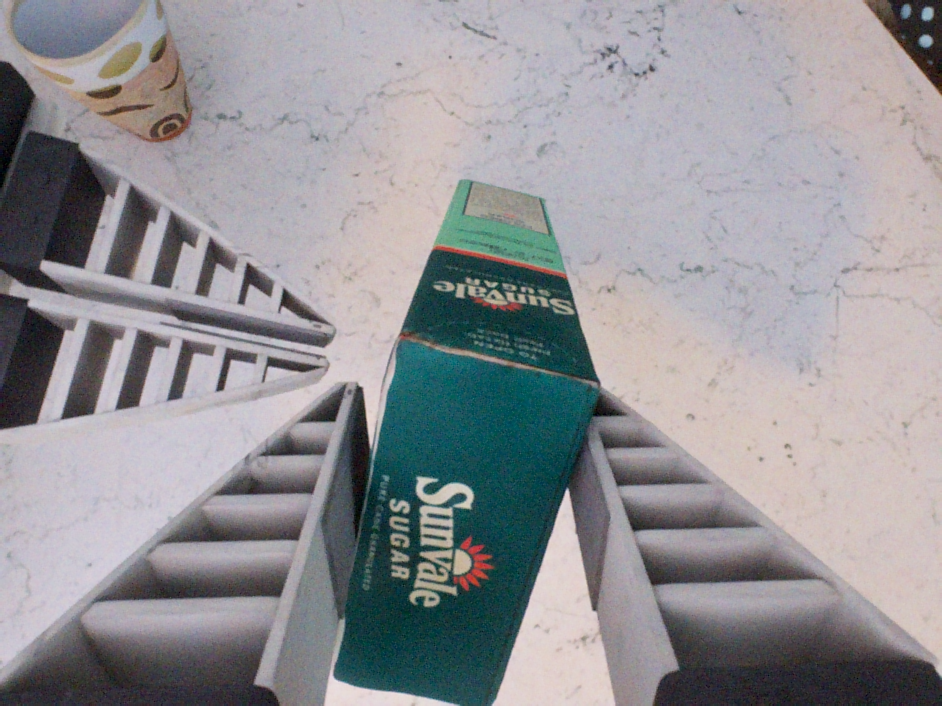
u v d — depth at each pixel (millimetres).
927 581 451
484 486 120
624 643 96
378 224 479
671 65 536
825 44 555
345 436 124
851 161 529
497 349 113
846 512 458
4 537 406
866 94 546
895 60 558
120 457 424
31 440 162
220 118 488
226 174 478
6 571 401
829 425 472
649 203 503
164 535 98
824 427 472
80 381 162
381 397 115
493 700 146
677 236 498
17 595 399
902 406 481
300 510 106
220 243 173
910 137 540
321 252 470
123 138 478
